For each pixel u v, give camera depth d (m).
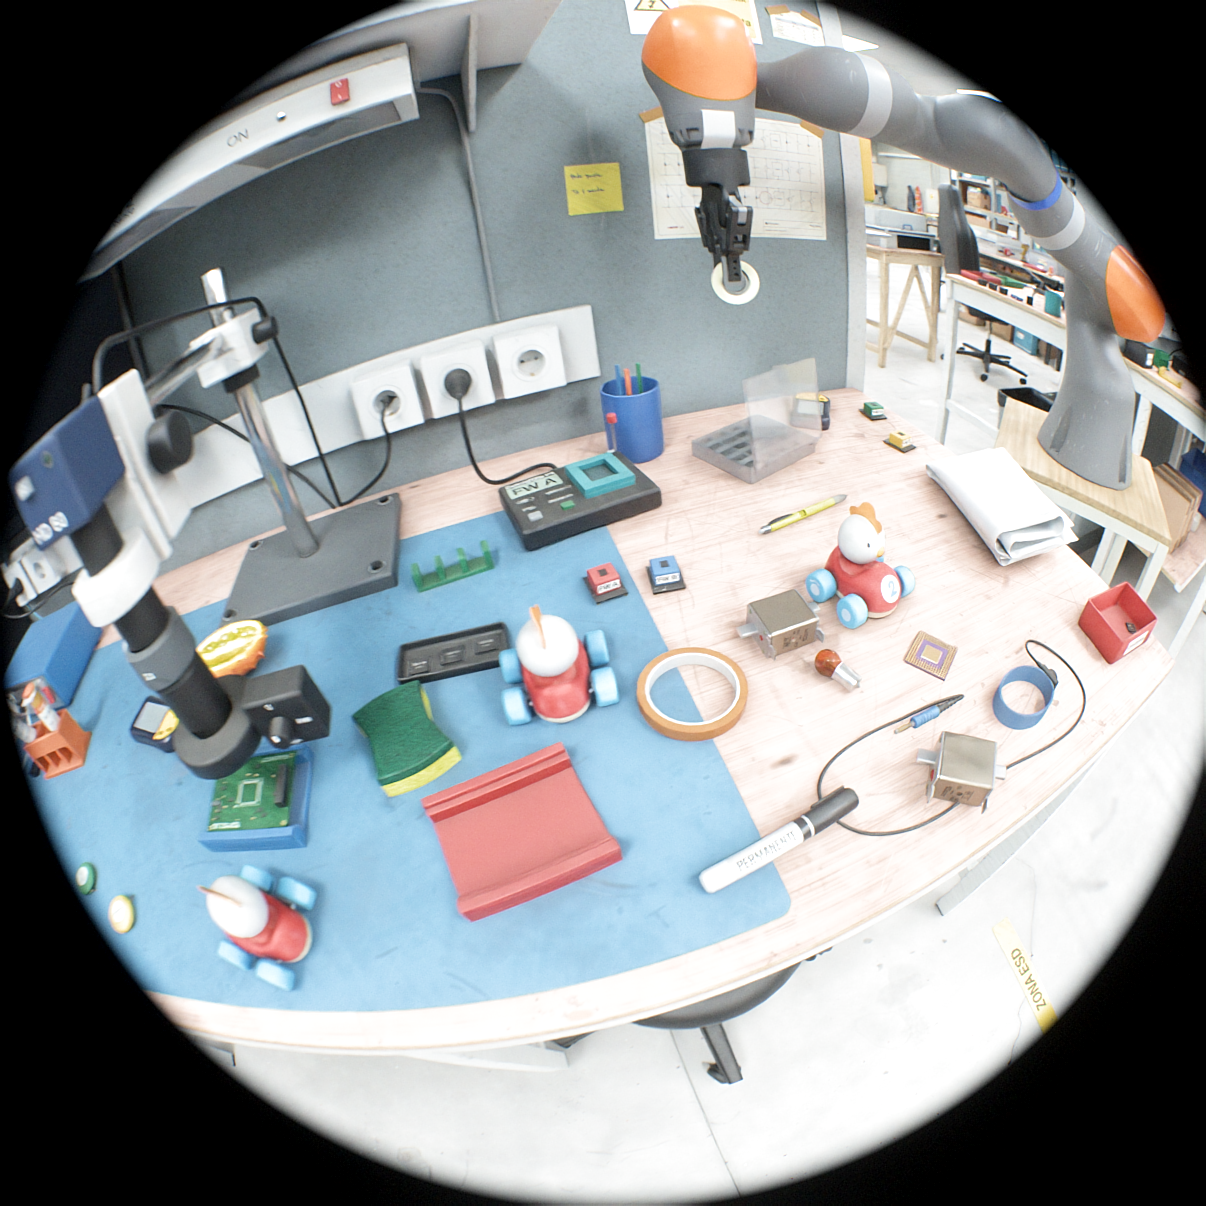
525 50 0.418
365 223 0.569
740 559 0.592
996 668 0.431
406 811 0.403
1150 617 0.391
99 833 0.359
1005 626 0.465
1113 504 0.659
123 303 0.414
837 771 0.390
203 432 0.644
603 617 0.548
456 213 0.601
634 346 0.793
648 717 0.440
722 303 0.781
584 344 0.760
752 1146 0.569
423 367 0.675
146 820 0.383
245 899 0.265
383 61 0.288
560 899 0.341
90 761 0.438
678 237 0.699
